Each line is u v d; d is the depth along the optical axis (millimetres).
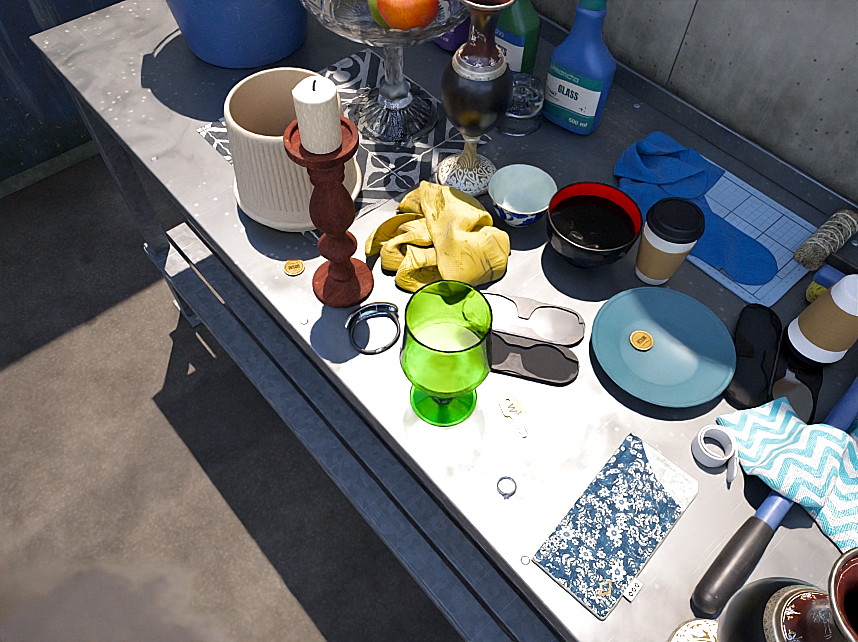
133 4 1150
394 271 829
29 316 1717
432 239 817
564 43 897
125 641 1293
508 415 718
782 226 879
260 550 1396
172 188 903
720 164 950
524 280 825
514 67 993
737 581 601
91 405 1577
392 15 756
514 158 949
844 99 813
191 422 1557
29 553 1383
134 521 1425
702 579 610
